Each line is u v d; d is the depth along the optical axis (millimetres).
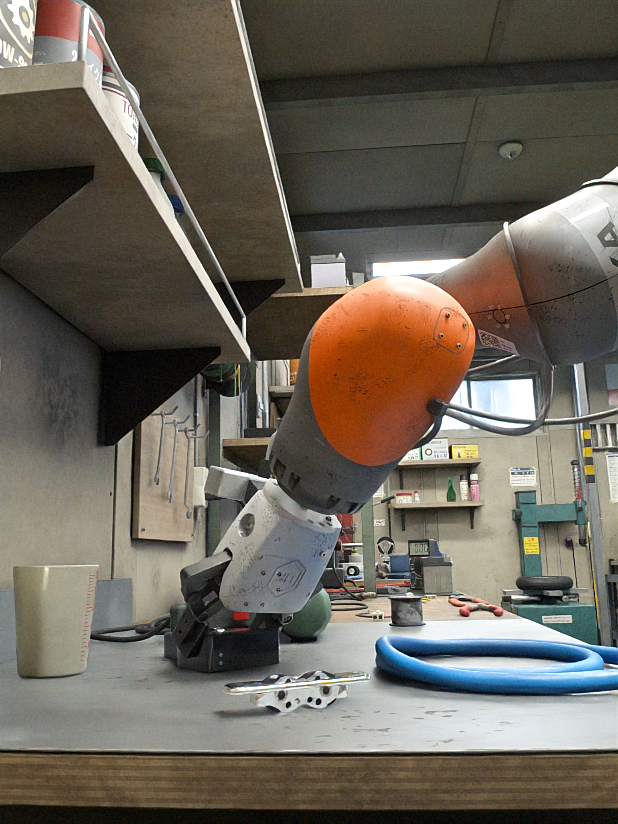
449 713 425
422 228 3690
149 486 1150
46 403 821
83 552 912
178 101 964
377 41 2458
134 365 1005
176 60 883
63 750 361
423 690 499
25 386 770
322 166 3258
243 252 1456
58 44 620
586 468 3815
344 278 1732
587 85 2557
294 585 623
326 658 666
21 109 461
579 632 4707
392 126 2961
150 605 1184
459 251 3594
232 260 1494
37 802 357
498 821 385
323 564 636
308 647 749
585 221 532
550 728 381
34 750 362
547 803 337
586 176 3386
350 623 999
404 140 3064
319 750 351
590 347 554
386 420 538
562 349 564
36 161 523
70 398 890
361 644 764
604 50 2513
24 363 770
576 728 379
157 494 1193
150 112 987
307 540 603
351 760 349
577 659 585
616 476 5610
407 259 3595
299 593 634
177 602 1353
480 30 2411
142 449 1121
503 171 3332
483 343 637
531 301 552
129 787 355
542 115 2897
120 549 1041
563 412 5752
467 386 5913
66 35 625
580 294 526
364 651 708
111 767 358
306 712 438
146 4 790
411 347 519
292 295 1712
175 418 1328
